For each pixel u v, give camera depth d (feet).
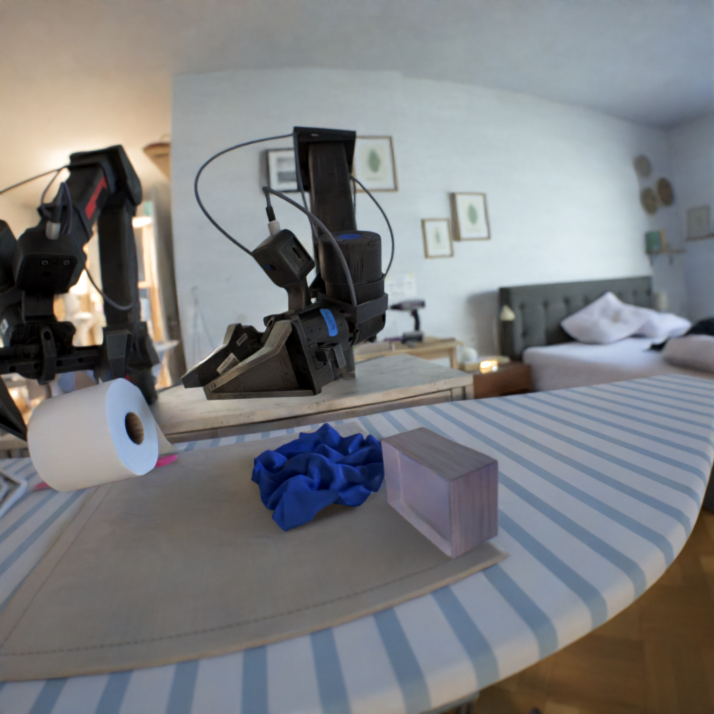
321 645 0.411
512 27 5.957
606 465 0.799
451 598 0.482
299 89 7.064
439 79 8.000
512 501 0.732
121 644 0.378
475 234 8.438
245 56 6.271
